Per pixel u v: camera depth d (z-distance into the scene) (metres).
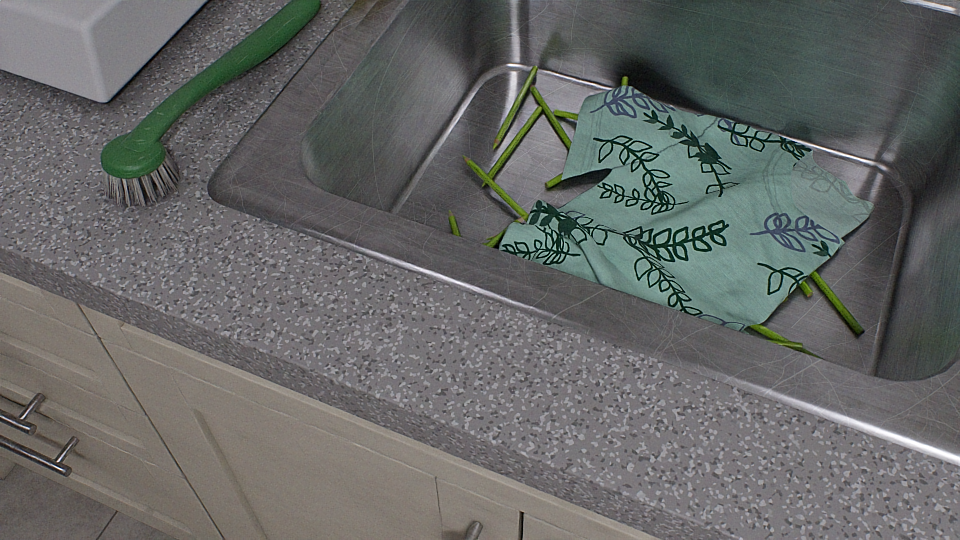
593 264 0.780
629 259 0.795
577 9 0.908
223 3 0.781
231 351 0.595
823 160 0.895
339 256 0.618
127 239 0.629
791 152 0.891
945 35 0.776
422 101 0.861
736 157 0.896
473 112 0.942
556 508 0.670
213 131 0.690
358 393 0.562
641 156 0.883
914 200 0.855
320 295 0.599
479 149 0.911
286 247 0.623
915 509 0.507
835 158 0.897
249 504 1.031
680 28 0.876
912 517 0.504
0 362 0.991
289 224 0.631
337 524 0.950
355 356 0.571
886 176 0.881
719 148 0.904
